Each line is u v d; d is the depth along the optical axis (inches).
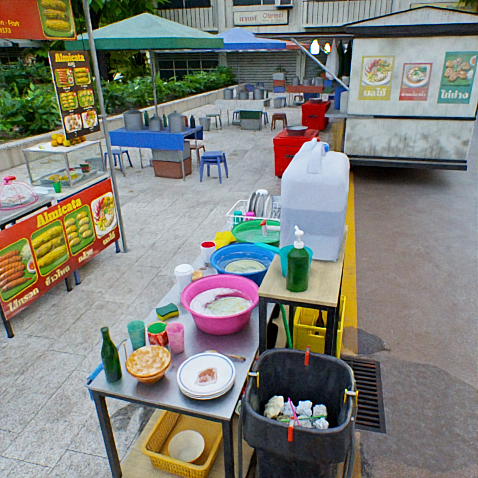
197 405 52.23
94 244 139.42
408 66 198.51
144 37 207.14
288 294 57.89
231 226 101.26
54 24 110.41
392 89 204.60
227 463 54.40
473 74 192.49
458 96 197.92
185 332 65.95
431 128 207.04
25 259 110.60
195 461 66.61
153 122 235.79
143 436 71.31
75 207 128.11
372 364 98.73
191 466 60.94
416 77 199.51
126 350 62.17
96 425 83.45
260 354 63.48
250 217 98.46
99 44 207.89
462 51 189.94
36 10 104.12
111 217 147.51
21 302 110.76
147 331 60.91
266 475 54.19
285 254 64.07
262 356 57.51
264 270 74.06
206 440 70.19
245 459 66.96
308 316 112.47
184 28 234.28
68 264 127.62
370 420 83.97
